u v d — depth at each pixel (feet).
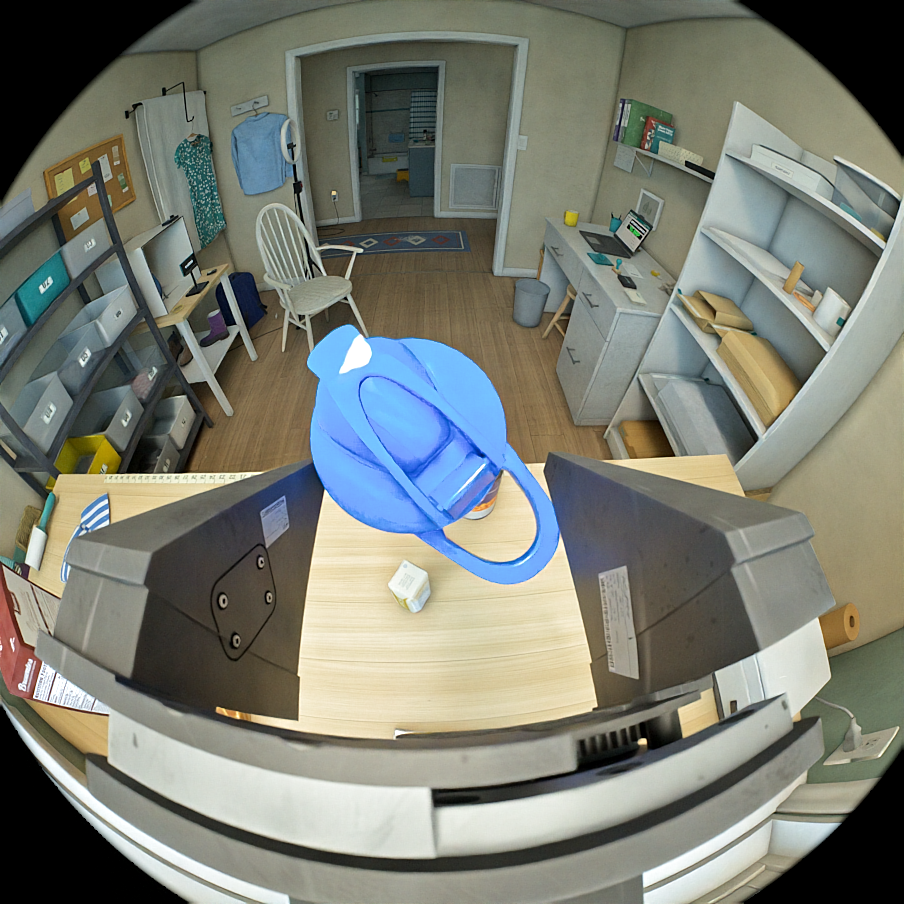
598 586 0.286
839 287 1.955
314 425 0.371
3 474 1.562
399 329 7.552
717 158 3.127
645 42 2.913
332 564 1.698
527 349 7.348
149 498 1.784
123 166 2.554
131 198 3.181
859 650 1.519
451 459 0.371
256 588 0.221
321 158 9.608
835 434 2.411
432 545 0.401
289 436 5.710
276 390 6.339
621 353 4.862
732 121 1.682
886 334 1.321
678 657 0.165
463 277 9.155
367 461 0.357
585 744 0.182
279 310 8.051
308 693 1.301
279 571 0.266
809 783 0.468
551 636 1.545
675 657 0.168
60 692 0.508
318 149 9.262
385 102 15.813
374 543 1.784
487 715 1.314
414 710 1.312
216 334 5.633
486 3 2.924
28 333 1.380
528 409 6.325
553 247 5.997
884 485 1.697
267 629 0.225
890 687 0.572
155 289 3.673
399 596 1.346
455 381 0.381
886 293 1.023
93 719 0.803
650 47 2.904
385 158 17.974
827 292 1.650
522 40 3.805
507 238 8.414
